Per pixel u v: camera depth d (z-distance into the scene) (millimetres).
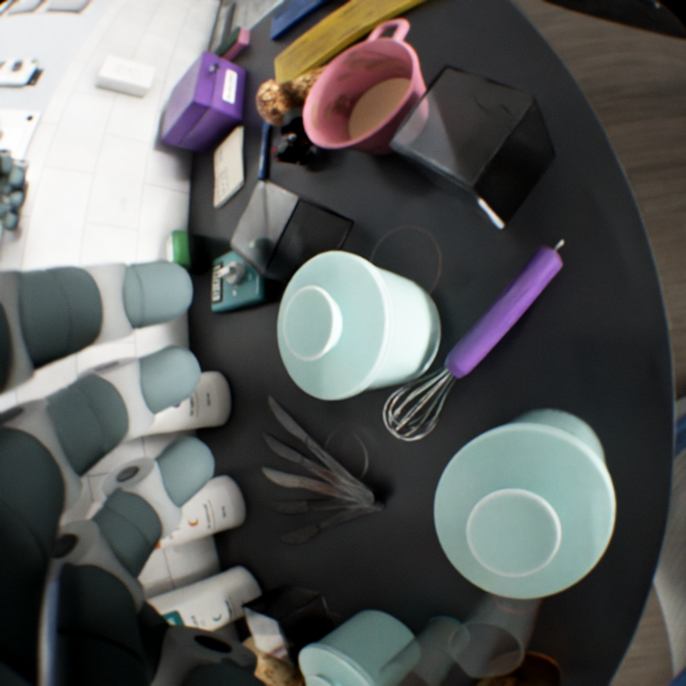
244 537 479
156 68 516
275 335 411
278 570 427
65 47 335
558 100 182
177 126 455
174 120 446
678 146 544
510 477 152
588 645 164
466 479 170
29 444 57
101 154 448
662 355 157
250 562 474
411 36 262
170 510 111
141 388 111
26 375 57
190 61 584
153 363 118
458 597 255
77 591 54
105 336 87
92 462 85
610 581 167
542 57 179
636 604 145
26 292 57
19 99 297
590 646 163
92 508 334
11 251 340
